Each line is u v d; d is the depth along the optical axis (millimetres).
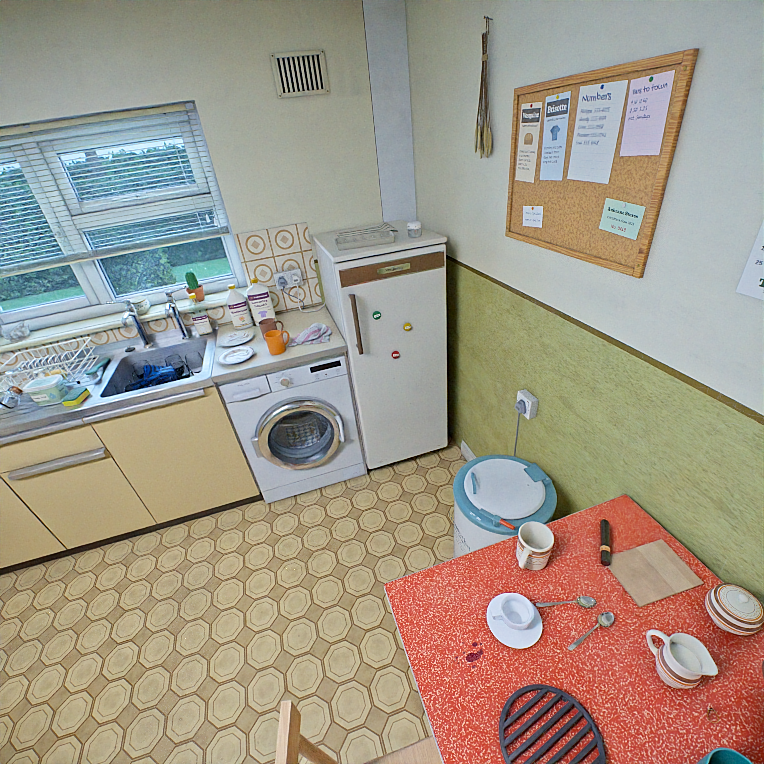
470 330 1858
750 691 681
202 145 1733
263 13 1523
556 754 635
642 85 774
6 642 1633
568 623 824
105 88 1495
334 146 1849
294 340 1805
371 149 1903
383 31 1670
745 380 740
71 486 1719
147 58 1488
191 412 1714
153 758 1257
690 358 840
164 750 1274
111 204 1819
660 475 995
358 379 1853
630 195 871
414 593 920
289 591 1726
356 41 1661
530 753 652
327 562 1830
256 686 1419
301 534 1980
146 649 1566
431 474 2235
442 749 671
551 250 1163
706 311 781
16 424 1487
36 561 1960
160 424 1698
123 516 1888
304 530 1999
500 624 832
